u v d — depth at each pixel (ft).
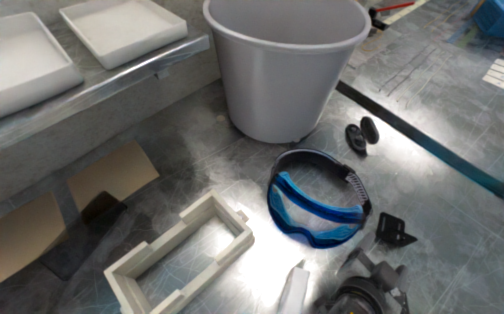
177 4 1.398
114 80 0.786
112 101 1.501
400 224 1.345
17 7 0.929
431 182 1.522
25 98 0.663
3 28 0.879
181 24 0.884
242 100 1.384
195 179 1.484
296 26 1.677
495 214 1.395
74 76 0.724
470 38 2.809
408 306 1.055
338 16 1.434
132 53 0.820
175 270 1.168
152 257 1.119
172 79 1.750
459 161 1.691
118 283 0.930
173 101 1.896
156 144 1.632
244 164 1.562
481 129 1.842
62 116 0.728
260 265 1.202
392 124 1.976
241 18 1.572
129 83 0.836
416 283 1.154
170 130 1.710
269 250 1.249
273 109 1.341
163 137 1.670
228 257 1.088
